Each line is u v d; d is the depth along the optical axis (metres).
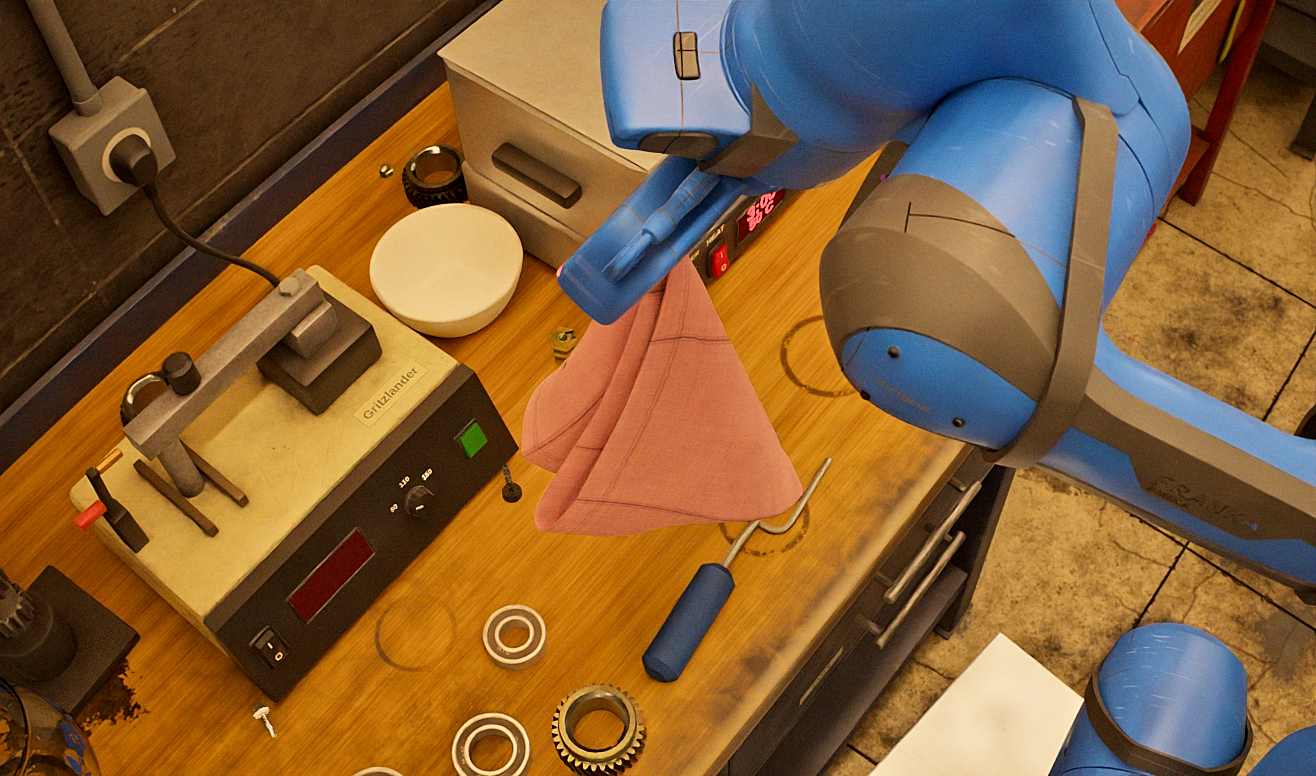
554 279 1.295
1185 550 2.142
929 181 0.465
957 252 0.443
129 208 1.191
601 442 0.868
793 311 1.270
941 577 1.906
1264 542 0.477
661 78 0.542
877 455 1.190
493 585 1.133
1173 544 2.148
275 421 1.100
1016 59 0.472
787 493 1.002
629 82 0.541
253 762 1.056
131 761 1.056
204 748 1.062
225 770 1.052
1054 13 0.446
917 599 1.382
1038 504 2.190
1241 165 2.566
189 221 1.266
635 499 0.908
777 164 0.565
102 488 0.972
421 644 1.106
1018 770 1.198
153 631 1.115
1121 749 0.804
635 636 1.107
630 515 0.923
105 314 1.237
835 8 0.469
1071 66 0.465
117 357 1.248
